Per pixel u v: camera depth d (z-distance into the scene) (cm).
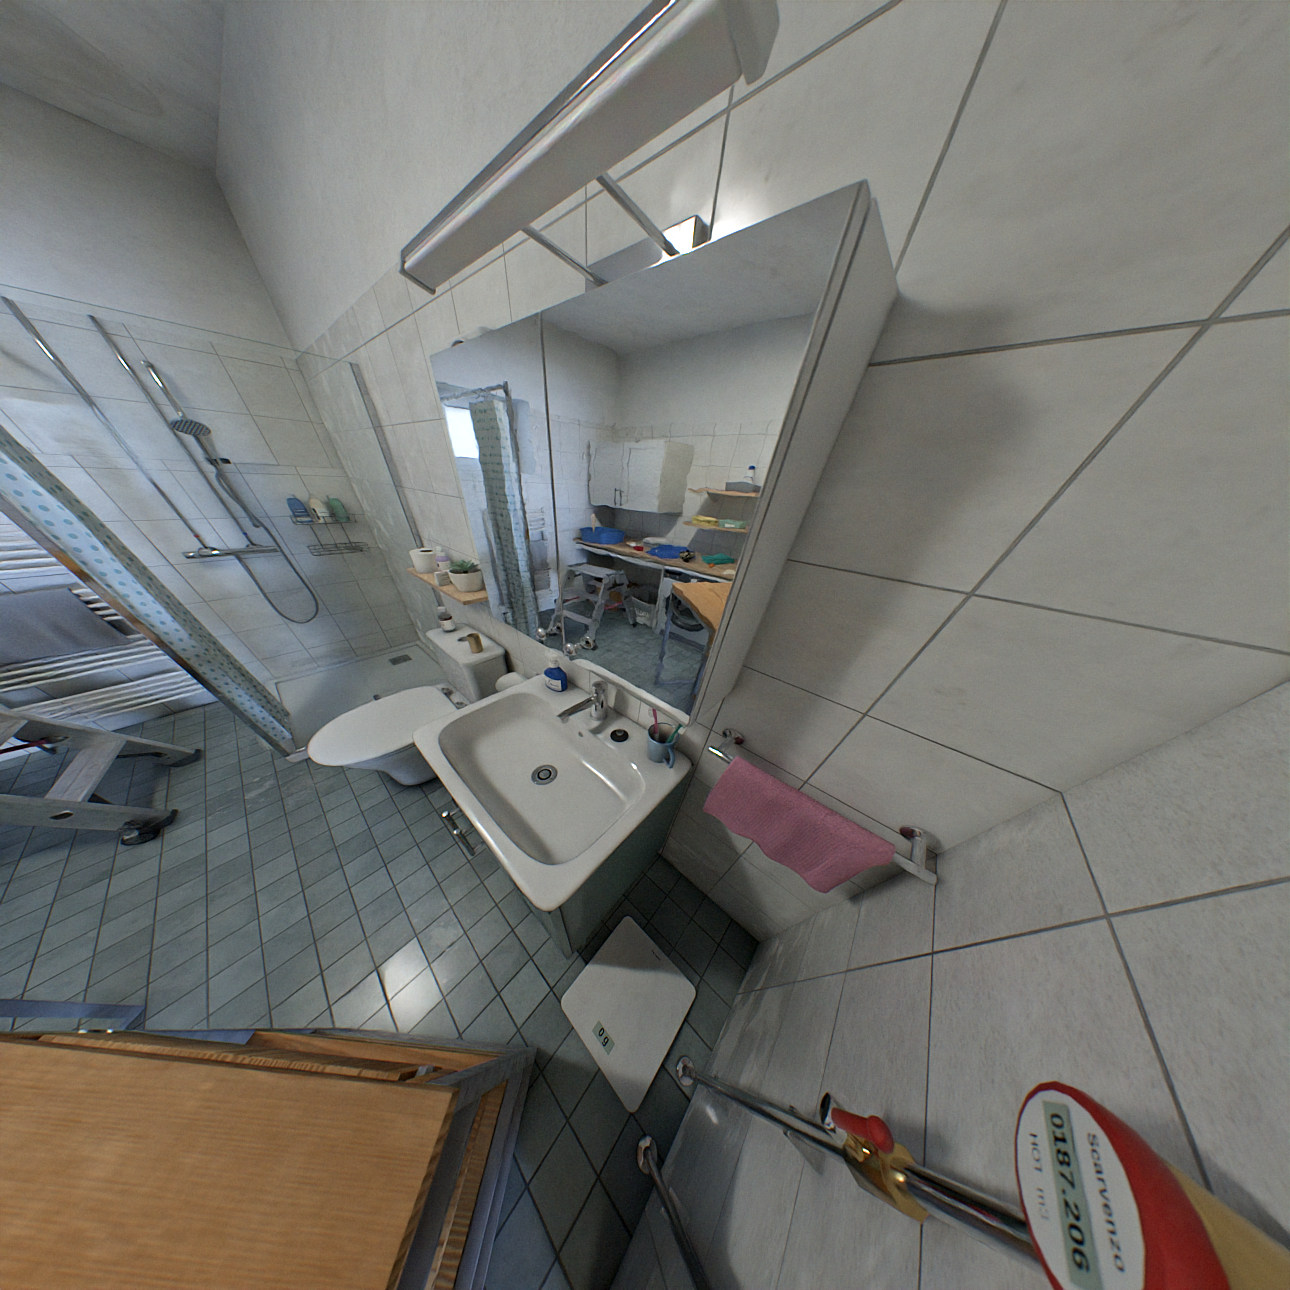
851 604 40.5
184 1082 27.7
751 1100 43.4
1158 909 22.5
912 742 43.1
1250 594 23.2
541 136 23.5
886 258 23.1
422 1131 26.3
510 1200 61.8
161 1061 28.6
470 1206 51.4
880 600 38.3
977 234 23.9
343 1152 25.4
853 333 25.1
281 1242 22.3
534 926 99.2
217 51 77.3
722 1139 52.6
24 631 122.3
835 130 25.9
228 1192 23.7
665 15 17.0
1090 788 32.5
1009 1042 25.5
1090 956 24.2
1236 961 18.2
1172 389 21.8
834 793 55.3
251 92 76.9
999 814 40.1
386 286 74.7
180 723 164.0
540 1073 75.0
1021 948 29.0
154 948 90.0
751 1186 40.7
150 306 115.4
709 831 88.9
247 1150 25.2
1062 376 24.2
